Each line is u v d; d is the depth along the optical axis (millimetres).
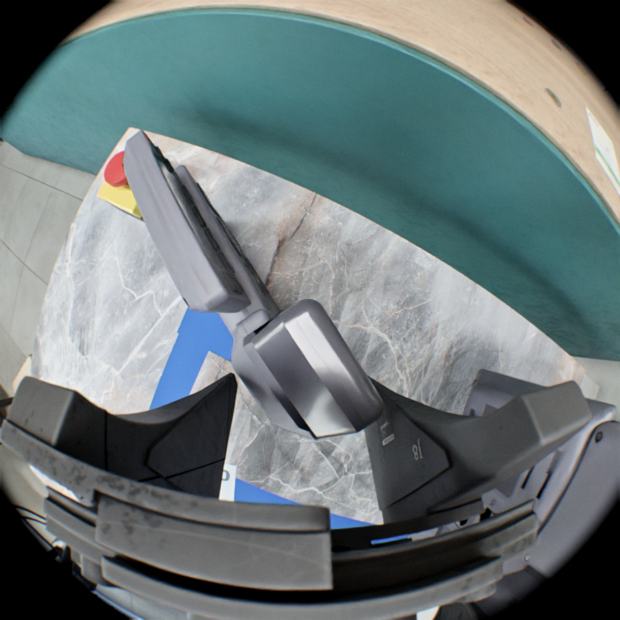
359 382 94
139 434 52
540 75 161
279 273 306
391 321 312
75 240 288
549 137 156
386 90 205
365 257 313
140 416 67
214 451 103
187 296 109
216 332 298
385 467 99
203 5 138
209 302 105
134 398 287
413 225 455
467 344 318
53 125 459
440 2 157
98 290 289
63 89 265
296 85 240
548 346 329
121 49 186
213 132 395
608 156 164
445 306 317
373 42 152
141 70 241
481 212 319
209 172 305
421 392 311
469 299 320
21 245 952
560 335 538
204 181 304
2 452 637
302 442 299
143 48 192
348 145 320
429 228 437
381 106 229
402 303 314
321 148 350
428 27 149
